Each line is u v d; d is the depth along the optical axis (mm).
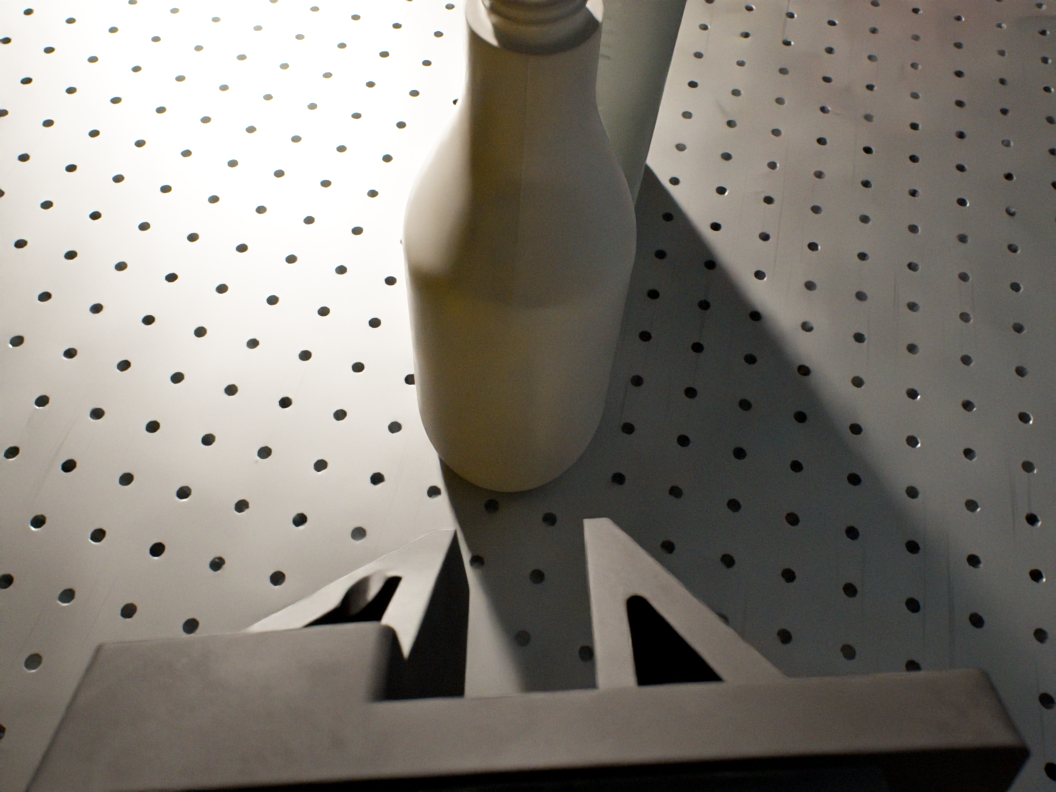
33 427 332
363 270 376
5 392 339
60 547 310
